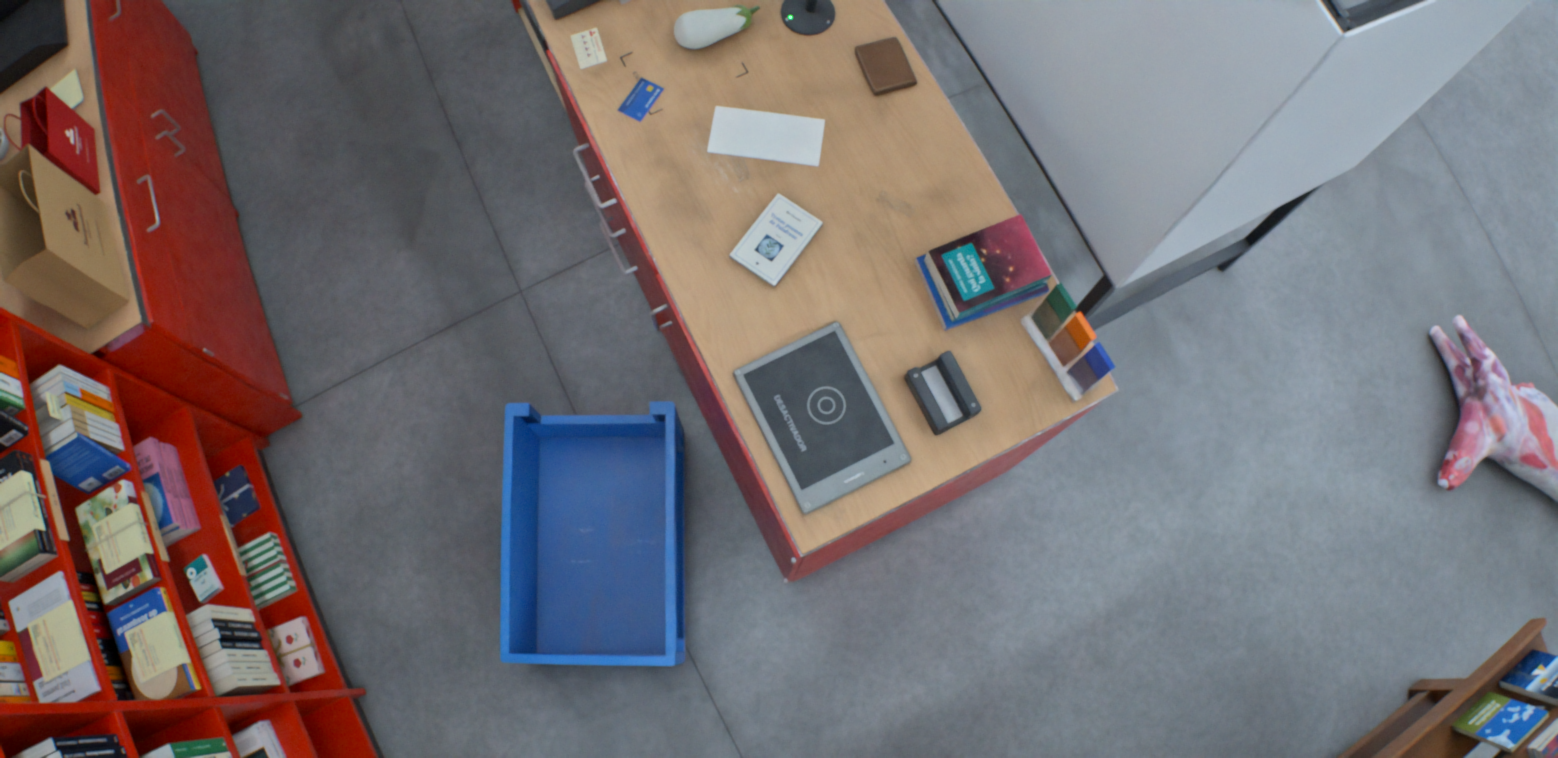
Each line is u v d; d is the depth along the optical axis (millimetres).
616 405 2777
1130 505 2720
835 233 1929
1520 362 2818
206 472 2229
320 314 2834
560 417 2585
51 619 1429
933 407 1813
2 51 2056
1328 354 2818
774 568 2683
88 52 2047
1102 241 2033
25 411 1521
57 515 1489
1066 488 2730
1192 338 2826
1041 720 2593
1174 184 1675
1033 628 2647
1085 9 1669
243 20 3071
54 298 1731
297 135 2966
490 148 2948
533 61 3013
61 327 1890
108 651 1741
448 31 3042
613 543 2685
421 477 2731
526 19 2927
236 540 2548
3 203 1671
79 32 2062
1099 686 2611
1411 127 3002
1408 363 2814
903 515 2196
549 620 2639
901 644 2640
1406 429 2767
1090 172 1946
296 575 2530
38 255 1591
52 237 1628
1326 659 2617
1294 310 2848
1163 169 1686
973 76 3005
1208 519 2710
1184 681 2611
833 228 1931
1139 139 1715
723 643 2640
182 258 2242
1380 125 1802
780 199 1931
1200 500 2722
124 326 1889
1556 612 2630
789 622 2652
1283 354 2817
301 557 2679
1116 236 1966
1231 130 1443
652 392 2786
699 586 2672
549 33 2028
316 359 2804
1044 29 1840
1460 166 2974
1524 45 3110
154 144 2302
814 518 1812
